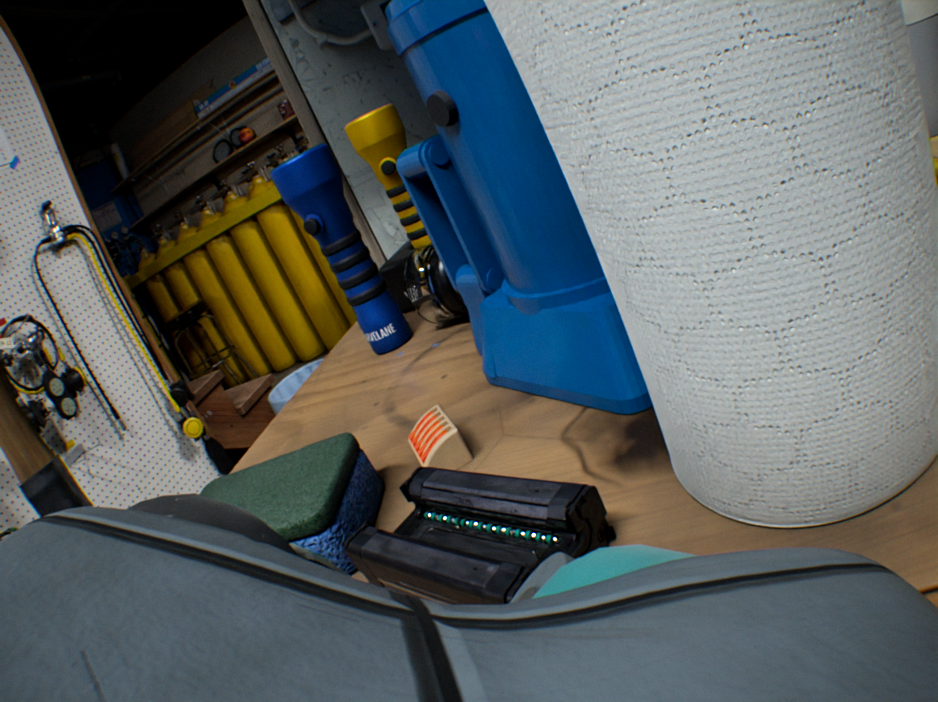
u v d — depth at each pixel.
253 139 3.782
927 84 0.336
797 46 0.095
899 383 0.123
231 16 5.280
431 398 0.346
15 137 1.446
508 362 0.304
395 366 0.420
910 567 0.116
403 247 0.556
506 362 0.305
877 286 0.113
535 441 0.259
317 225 0.409
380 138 0.480
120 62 4.595
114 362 1.737
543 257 0.259
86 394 1.592
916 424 0.129
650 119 0.116
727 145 0.110
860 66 0.095
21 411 0.207
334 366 0.483
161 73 5.016
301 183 0.396
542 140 0.234
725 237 0.121
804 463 0.139
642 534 0.181
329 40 0.522
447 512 0.212
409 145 0.577
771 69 0.098
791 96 0.100
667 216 0.128
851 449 0.132
